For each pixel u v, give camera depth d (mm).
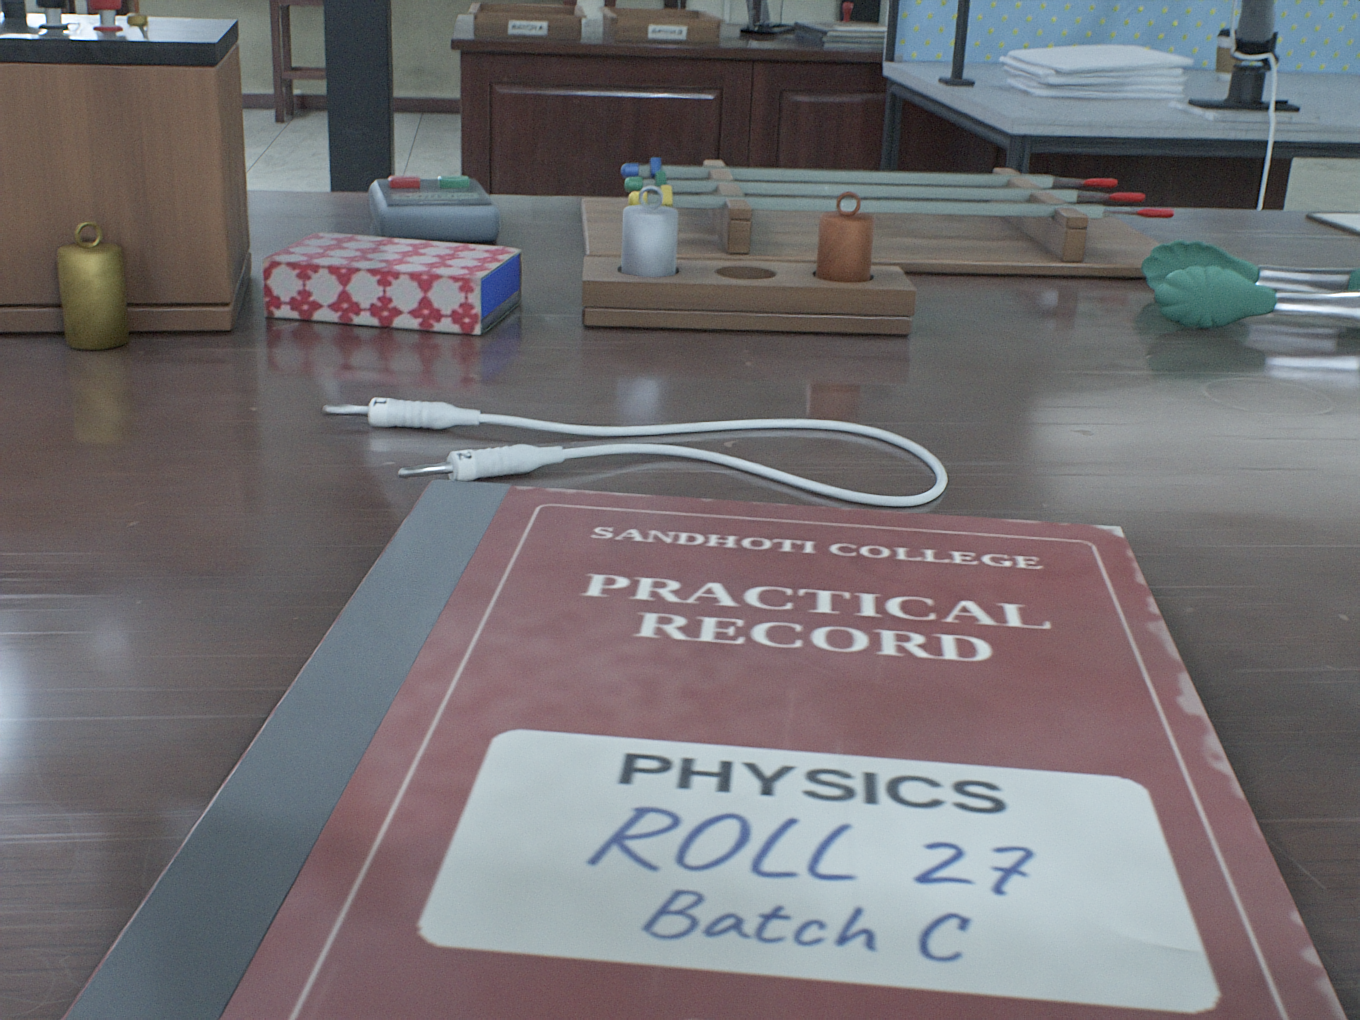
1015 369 688
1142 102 3099
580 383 643
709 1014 264
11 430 564
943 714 364
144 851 325
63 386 614
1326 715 400
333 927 282
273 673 399
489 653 385
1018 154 2841
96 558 462
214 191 671
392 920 284
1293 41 3782
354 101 5146
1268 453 593
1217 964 281
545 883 297
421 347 684
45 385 614
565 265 844
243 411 593
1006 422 616
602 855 306
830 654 391
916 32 3675
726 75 3798
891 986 272
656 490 532
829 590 427
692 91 3807
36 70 643
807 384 654
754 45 3803
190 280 683
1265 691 411
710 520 472
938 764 343
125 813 337
